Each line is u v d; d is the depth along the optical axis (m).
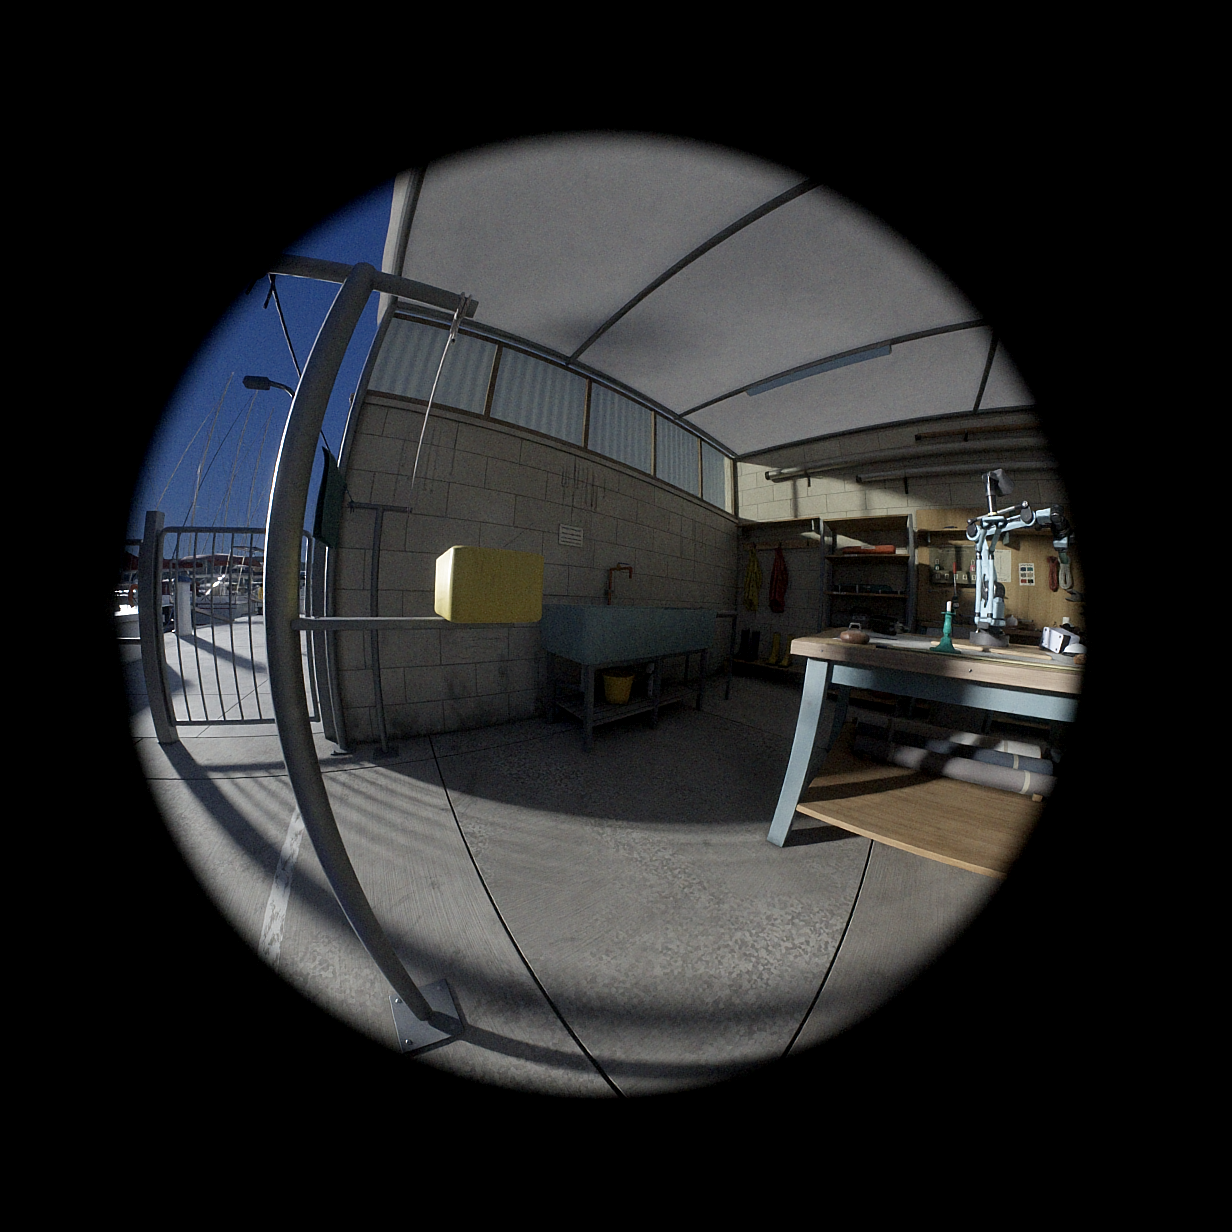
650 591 2.724
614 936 0.549
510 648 1.934
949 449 1.581
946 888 0.411
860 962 0.332
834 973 0.332
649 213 0.739
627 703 1.994
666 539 2.819
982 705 0.424
